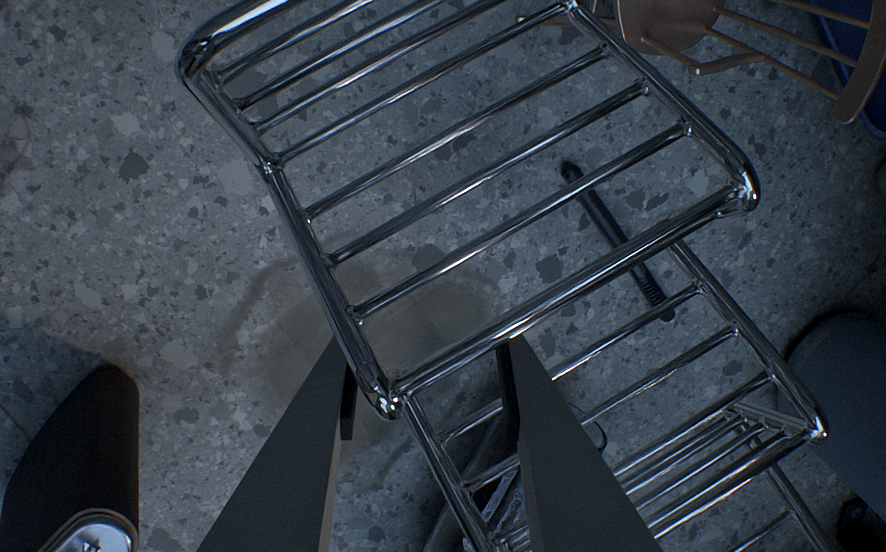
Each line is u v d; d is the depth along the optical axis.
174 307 0.378
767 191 0.442
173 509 0.416
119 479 0.308
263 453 0.141
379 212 0.389
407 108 0.375
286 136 0.365
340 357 0.171
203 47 0.127
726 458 0.506
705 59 0.404
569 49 0.384
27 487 0.340
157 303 0.376
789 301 0.474
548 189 0.407
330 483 0.138
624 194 0.419
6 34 0.315
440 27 0.175
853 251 0.475
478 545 0.188
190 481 0.413
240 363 0.397
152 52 0.336
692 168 0.424
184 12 0.334
